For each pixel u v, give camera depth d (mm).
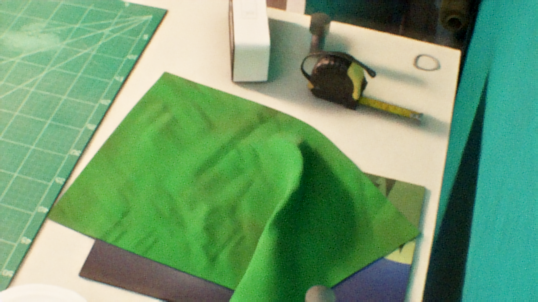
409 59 1233
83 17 1250
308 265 953
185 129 1093
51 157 1045
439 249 1406
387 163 1081
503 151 920
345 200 1026
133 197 1007
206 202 1007
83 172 1034
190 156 1060
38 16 1247
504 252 757
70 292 847
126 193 1010
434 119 1145
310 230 989
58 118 1095
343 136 1110
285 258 935
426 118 1146
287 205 965
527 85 845
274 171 1045
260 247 935
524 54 913
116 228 972
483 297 812
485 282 824
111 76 1159
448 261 1219
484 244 898
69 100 1120
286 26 1268
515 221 738
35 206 988
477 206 1039
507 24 1138
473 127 1316
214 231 977
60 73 1158
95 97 1127
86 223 977
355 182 1048
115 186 1018
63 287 914
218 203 1008
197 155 1062
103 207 994
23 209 983
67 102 1117
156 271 935
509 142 889
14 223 967
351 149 1094
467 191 1193
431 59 1237
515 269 681
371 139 1110
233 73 1151
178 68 1184
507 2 1192
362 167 1073
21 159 1039
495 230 844
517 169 795
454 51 1256
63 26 1232
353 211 1014
